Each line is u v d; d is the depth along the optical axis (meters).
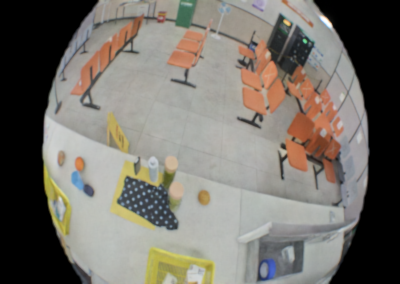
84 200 0.659
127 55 2.955
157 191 0.789
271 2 3.370
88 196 0.671
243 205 0.936
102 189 0.735
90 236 0.583
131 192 0.780
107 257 0.573
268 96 2.523
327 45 3.527
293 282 0.728
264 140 2.751
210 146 2.359
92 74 1.641
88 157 0.782
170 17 4.344
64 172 0.658
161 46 3.408
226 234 0.825
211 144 2.381
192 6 3.712
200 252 0.744
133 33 2.545
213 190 0.932
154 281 0.601
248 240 0.770
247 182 2.240
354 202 2.133
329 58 3.915
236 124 2.730
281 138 2.935
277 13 3.620
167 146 2.163
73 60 2.540
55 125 0.744
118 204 0.725
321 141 2.149
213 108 2.760
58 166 0.645
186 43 2.856
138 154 1.983
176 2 3.903
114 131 1.510
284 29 3.710
